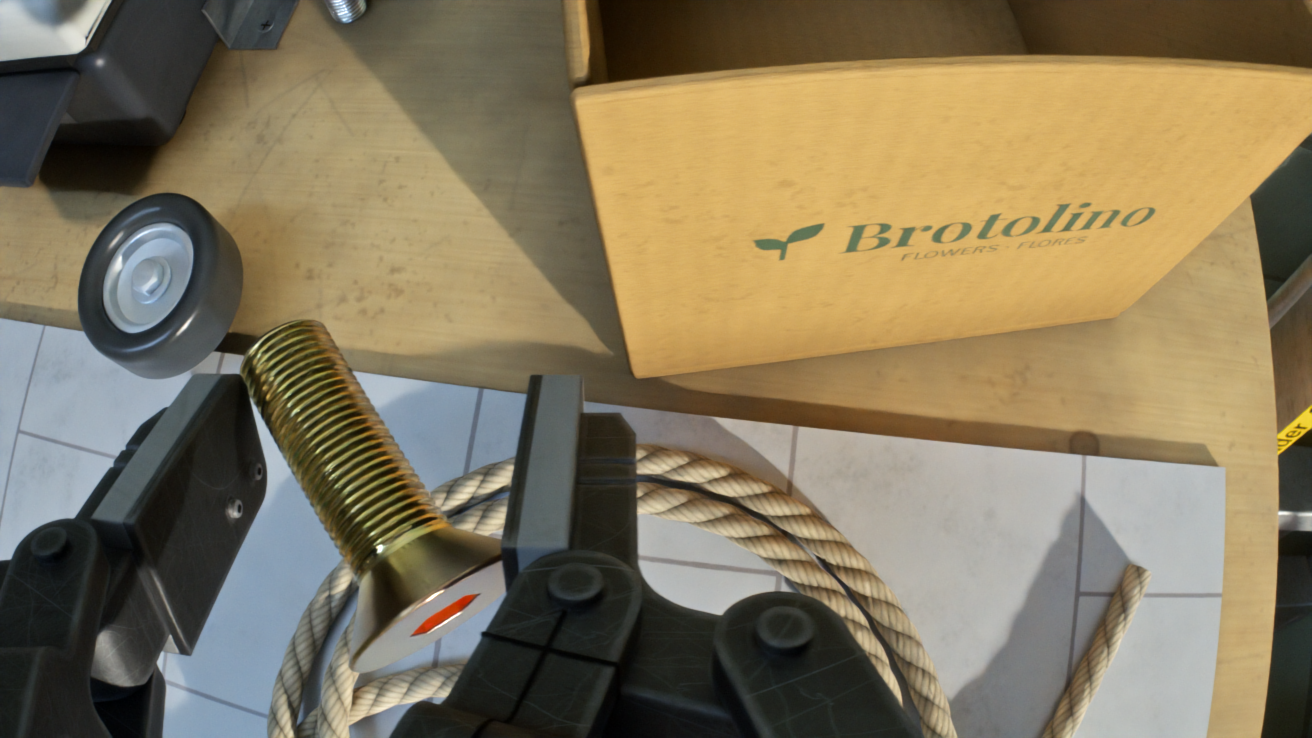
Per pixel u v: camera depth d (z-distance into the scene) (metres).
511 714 0.065
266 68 0.326
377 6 0.331
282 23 0.331
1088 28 0.246
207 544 0.104
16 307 0.300
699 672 0.075
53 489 0.270
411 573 0.104
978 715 0.230
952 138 0.151
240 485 0.116
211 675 0.247
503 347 0.280
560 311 0.282
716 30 0.307
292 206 0.303
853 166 0.159
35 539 0.077
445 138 0.307
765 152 0.151
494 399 0.271
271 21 0.331
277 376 0.118
